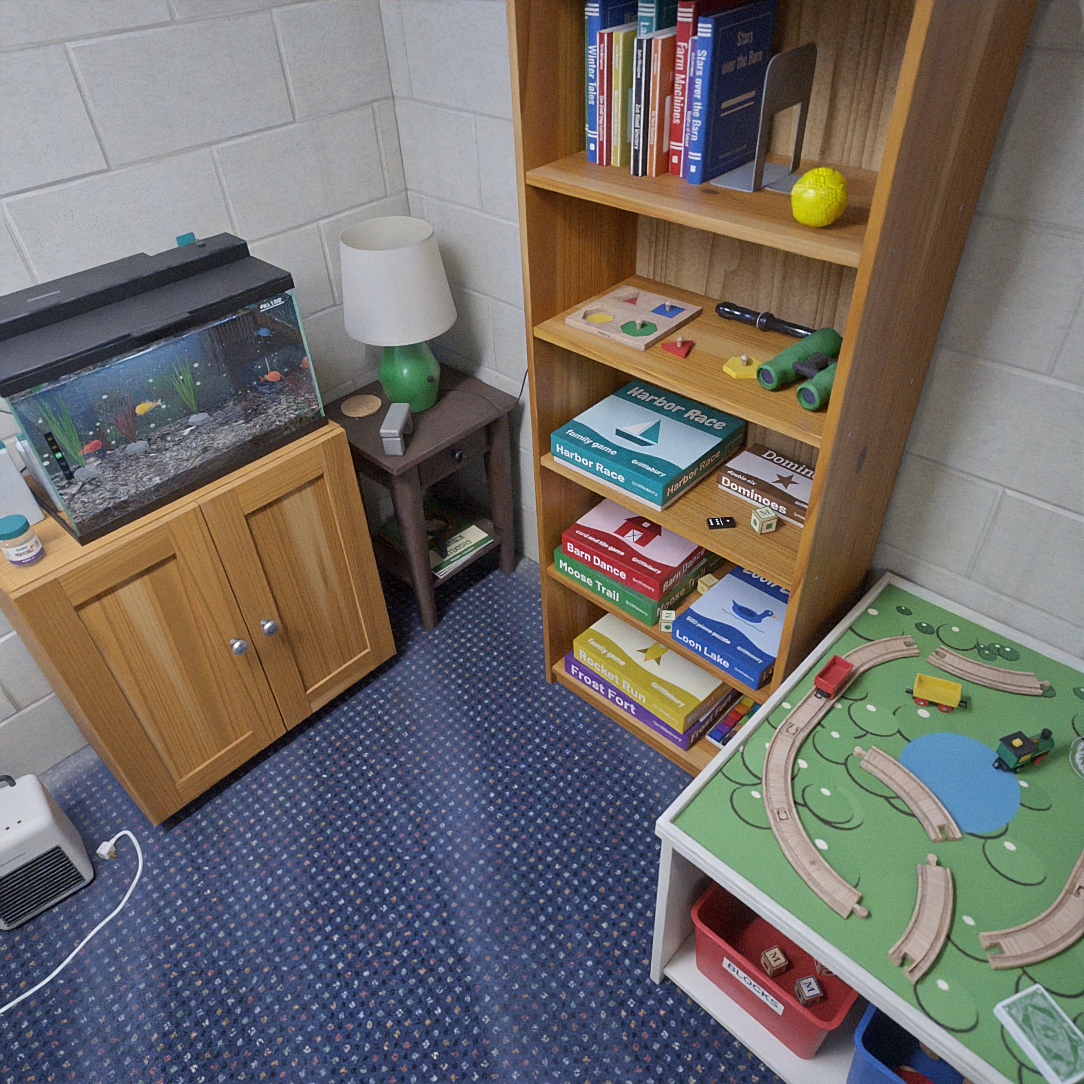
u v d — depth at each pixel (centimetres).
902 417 134.0
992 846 116.8
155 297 145.8
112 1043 153.5
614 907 167.1
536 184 131.4
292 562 176.8
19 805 163.8
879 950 106.9
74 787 195.5
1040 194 112.2
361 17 177.3
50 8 139.4
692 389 129.7
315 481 172.0
